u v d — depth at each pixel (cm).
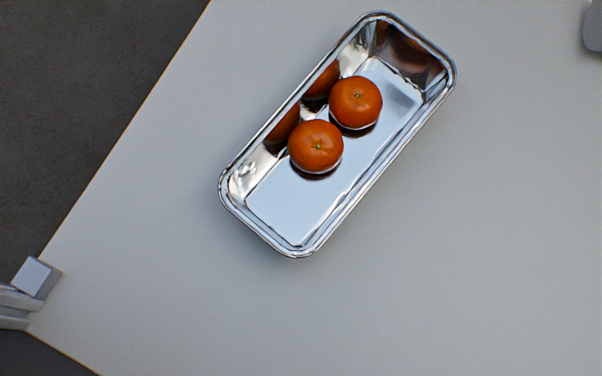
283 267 70.0
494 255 70.4
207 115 73.6
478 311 69.1
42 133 150.9
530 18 76.2
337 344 68.3
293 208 71.3
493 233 70.9
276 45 75.4
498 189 71.9
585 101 74.1
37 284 66.8
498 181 72.1
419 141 73.0
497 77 74.7
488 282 69.7
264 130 66.8
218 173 72.1
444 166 72.4
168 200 71.5
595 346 68.4
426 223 71.1
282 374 67.6
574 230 71.0
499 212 71.4
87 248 70.3
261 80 74.5
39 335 68.4
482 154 72.8
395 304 69.2
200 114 73.6
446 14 76.3
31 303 66.1
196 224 70.9
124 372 67.6
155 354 68.0
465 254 70.4
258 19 76.1
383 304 69.2
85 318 68.7
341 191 71.7
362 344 68.3
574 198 71.7
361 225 71.0
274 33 75.7
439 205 71.5
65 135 150.8
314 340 68.4
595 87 74.5
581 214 71.4
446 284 69.7
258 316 68.8
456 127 73.4
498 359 68.1
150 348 68.1
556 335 68.6
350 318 68.9
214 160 72.4
